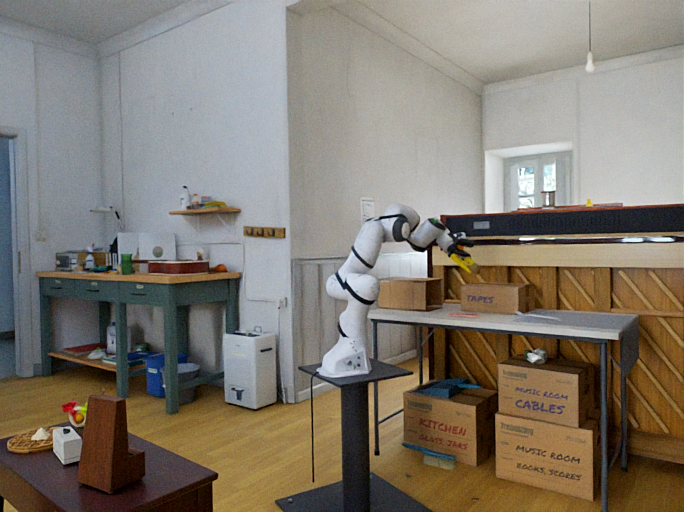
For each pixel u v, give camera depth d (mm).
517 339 2855
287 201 3530
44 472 1401
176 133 4266
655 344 2450
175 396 3385
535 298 2792
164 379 3582
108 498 1249
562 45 5059
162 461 1458
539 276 2776
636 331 2300
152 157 4476
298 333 3589
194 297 3533
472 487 2296
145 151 4536
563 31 4719
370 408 3416
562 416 2215
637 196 5412
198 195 4117
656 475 2380
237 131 3828
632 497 2182
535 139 6016
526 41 4940
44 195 4545
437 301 2811
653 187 5324
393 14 4302
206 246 4073
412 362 4700
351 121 4140
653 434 2462
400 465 2535
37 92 4492
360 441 2043
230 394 3530
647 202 5359
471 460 2513
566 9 4268
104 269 4071
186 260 3615
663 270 2437
